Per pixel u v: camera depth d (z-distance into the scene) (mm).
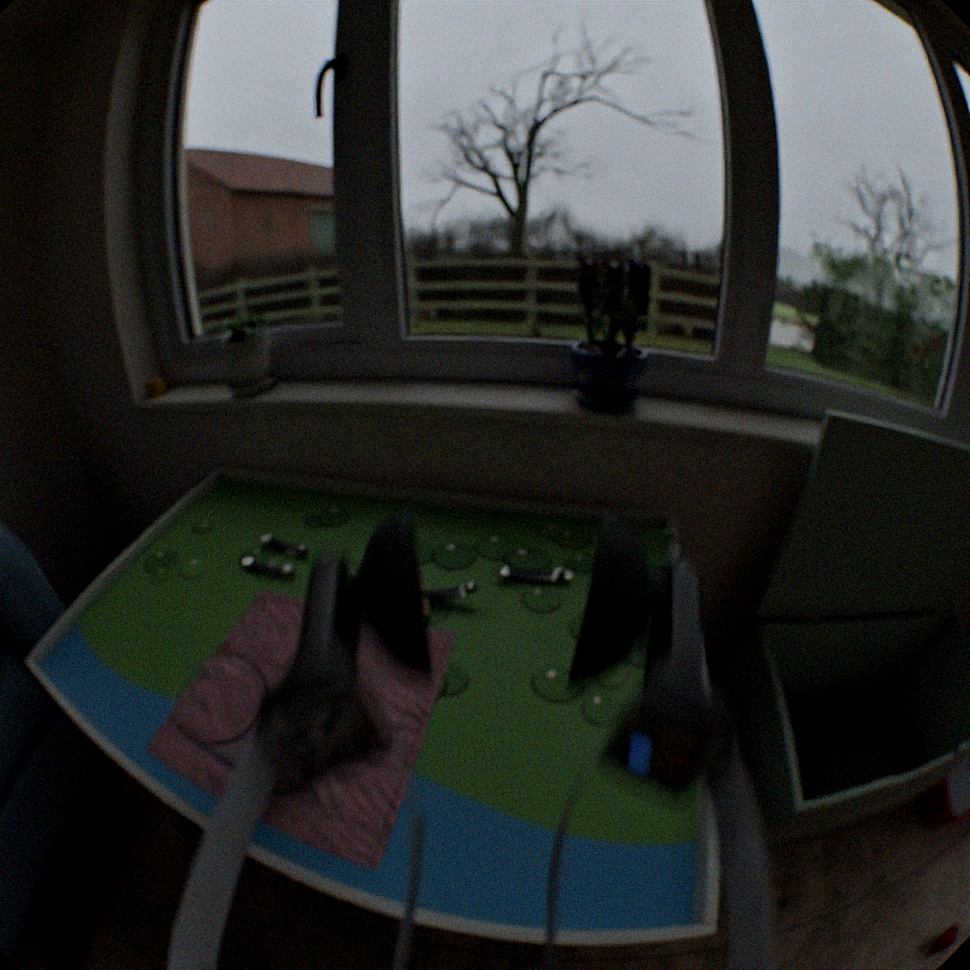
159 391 837
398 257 670
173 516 674
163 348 865
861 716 682
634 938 162
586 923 193
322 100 492
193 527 664
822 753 641
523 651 459
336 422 729
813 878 388
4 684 302
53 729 376
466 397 679
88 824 420
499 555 606
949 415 499
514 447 680
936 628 552
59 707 415
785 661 692
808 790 572
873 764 545
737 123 406
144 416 846
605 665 74
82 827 405
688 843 243
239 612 500
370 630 81
